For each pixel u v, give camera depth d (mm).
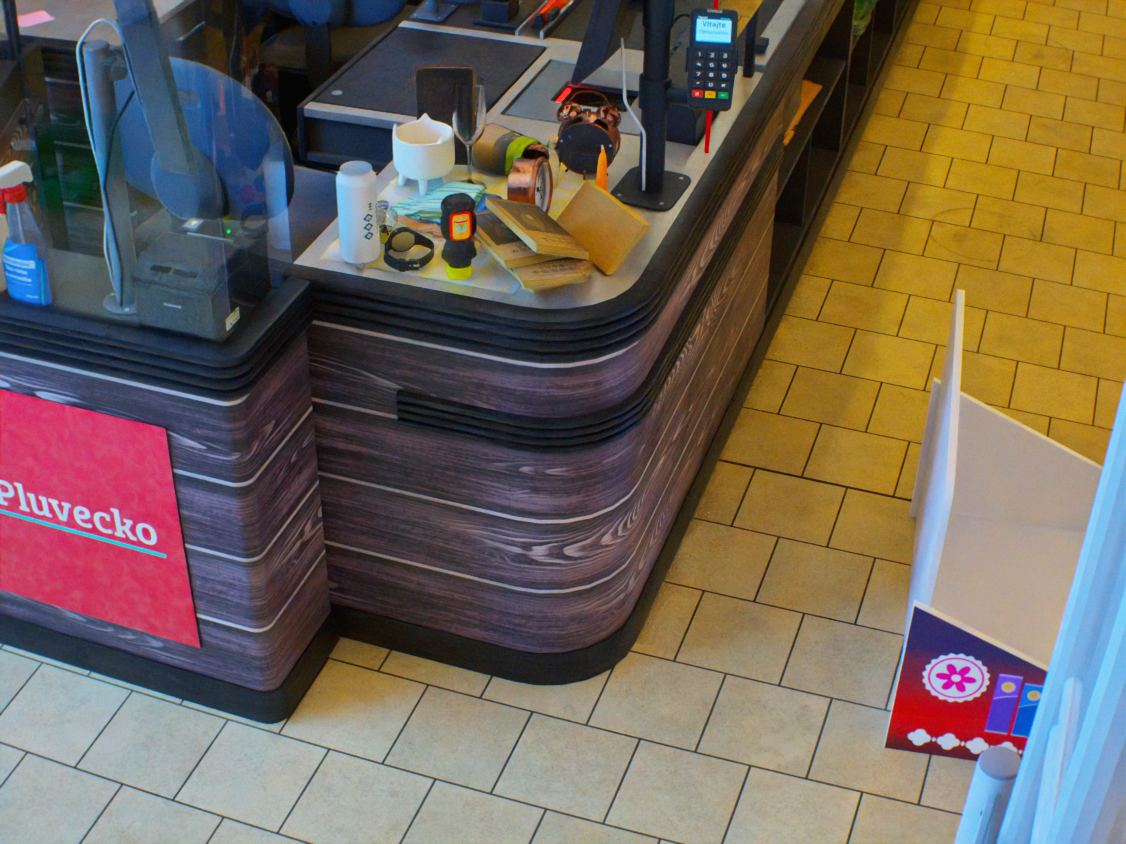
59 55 3605
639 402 2858
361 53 3536
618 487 2938
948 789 2923
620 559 3053
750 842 2826
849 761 2982
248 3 4094
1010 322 4220
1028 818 1983
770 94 3391
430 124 3008
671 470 3283
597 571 3020
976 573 3371
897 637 3253
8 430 2837
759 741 3024
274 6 4009
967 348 4115
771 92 3398
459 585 3066
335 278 2753
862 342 4128
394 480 2971
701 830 2849
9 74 3462
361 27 4239
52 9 3785
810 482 3661
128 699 3085
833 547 3480
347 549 3112
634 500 3016
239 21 4110
